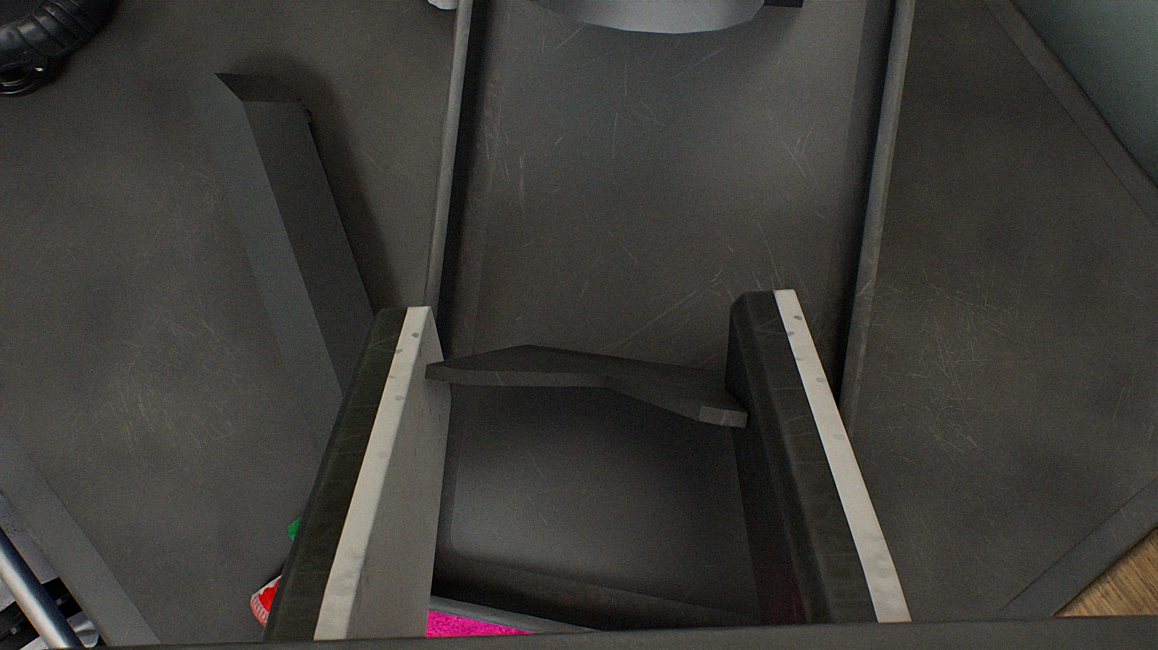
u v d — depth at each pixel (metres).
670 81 0.163
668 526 0.166
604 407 0.168
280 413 0.331
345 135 0.344
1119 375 0.360
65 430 0.324
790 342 0.113
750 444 0.112
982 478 0.351
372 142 0.344
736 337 0.120
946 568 0.346
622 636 0.068
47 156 0.333
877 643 0.066
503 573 0.173
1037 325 0.359
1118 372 0.360
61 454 0.323
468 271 0.172
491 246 0.171
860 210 0.153
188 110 0.340
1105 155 0.374
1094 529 0.353
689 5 0.130
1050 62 0.376
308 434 0.331
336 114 0.344
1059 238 0.364
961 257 0.359
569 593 0.169
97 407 0.326
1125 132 0.400
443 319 0.166
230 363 0.331
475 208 0.171
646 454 0.166
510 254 0.171
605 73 0.166
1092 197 0.367
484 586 0.171
